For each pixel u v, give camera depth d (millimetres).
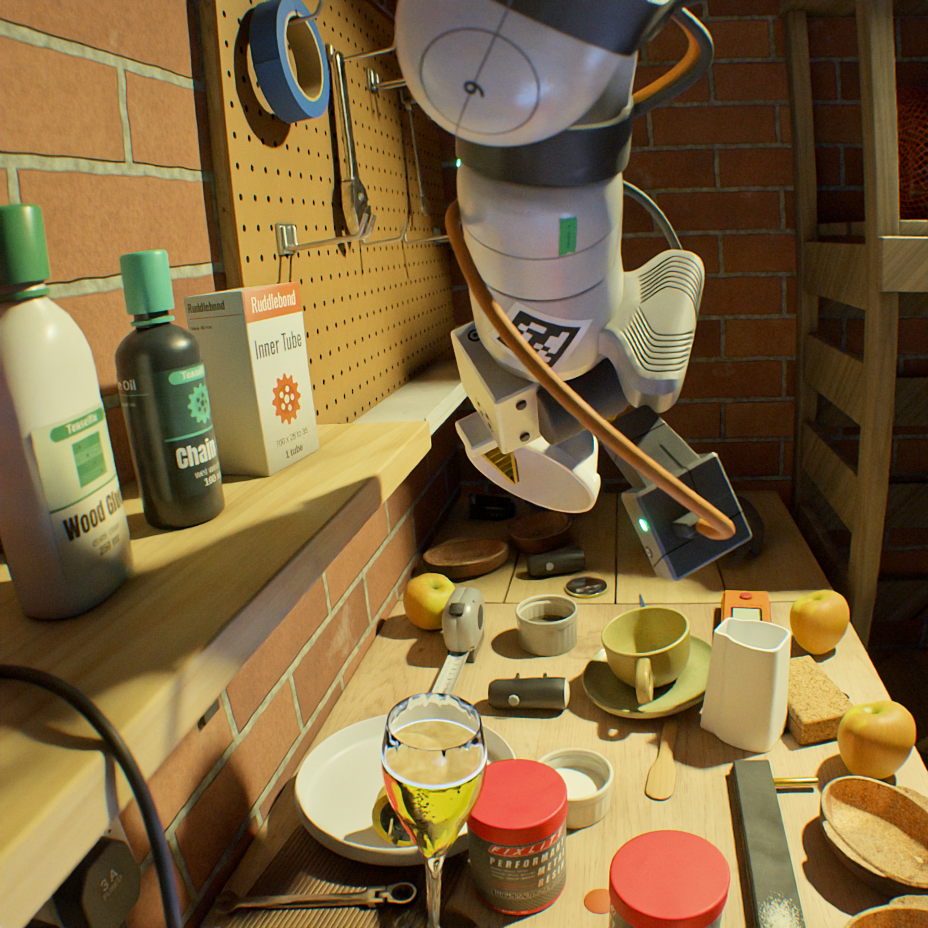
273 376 440
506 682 745
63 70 379
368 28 853
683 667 718
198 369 354
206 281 553
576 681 789
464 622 825
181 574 306
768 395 1270
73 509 266
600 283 313
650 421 326
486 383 373
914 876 459
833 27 1056
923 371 1194
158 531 361
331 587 794
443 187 1278
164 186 491
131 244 457
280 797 638
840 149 1116
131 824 433
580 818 569
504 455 457
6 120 340
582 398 376
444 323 1233
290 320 454
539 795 491
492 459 459
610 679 770
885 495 863
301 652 712
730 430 1303
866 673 727
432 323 1154
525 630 846
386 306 927
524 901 485
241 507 387
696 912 375
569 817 569
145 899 436
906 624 1336
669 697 712
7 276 245
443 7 186
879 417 837
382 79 911
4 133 339
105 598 284
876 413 836
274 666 653
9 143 344
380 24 900
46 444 253
